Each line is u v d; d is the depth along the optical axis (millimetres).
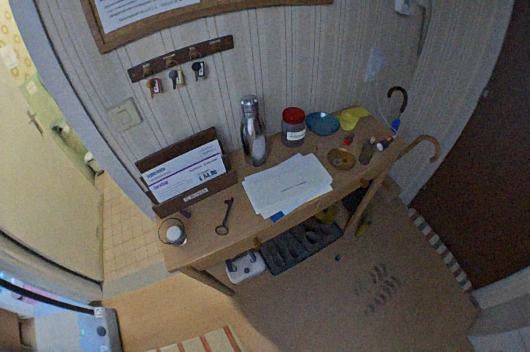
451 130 793
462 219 857
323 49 566
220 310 1041
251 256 980
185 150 568
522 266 392
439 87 771
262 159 604
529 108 305
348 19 510
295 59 556
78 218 1147
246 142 550
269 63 532
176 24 355
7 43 561
